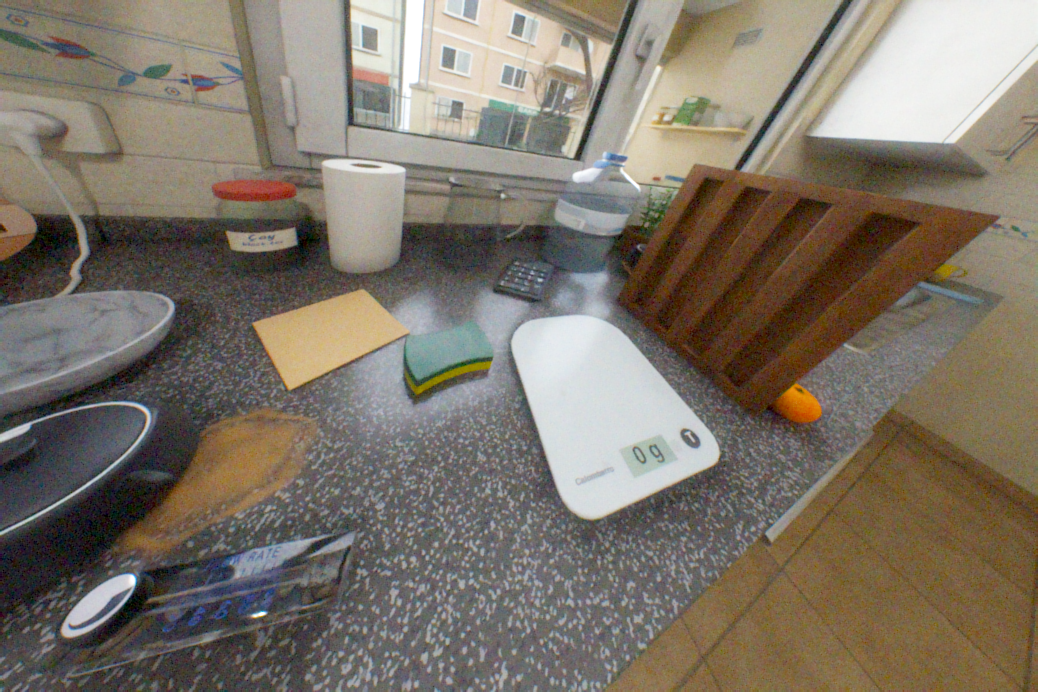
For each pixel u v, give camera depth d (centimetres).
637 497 20.5
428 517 18.4
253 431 21.3
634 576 17.5
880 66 81.3
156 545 15.4
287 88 39.9
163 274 35.8
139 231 41.0
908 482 99.2
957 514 91.6
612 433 24.8
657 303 42.0
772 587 67.3
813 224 27.5
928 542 82.3
